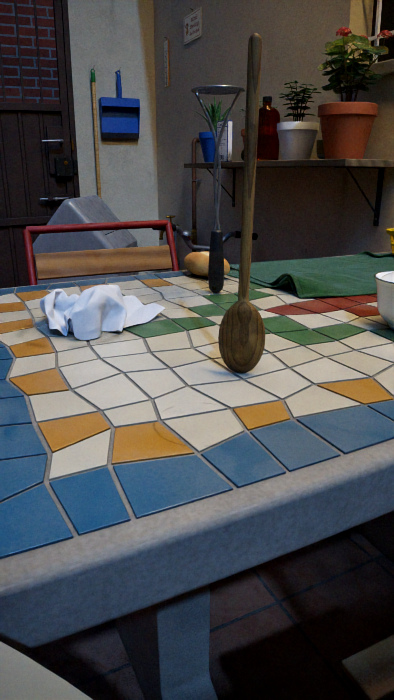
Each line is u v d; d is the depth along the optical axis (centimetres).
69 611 27.9
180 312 74.8
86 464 36.2
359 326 67.9
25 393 48.1
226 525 31.3
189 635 75.3
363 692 48.0
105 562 28.0
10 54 353.4
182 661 76.7
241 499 32.6
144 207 308.5
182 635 74.6
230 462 36.4
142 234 313.5
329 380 50.5
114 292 67.3
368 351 58.5
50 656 98.7
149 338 63.3
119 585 28.9
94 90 269.6
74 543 28.6
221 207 238.7
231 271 103.8
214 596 113.9
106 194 295.7
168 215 299.3
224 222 238.3
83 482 34.1
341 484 35.1
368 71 128.3
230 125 193.2
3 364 55.0
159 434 40.4
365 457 37.2
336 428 41.1
